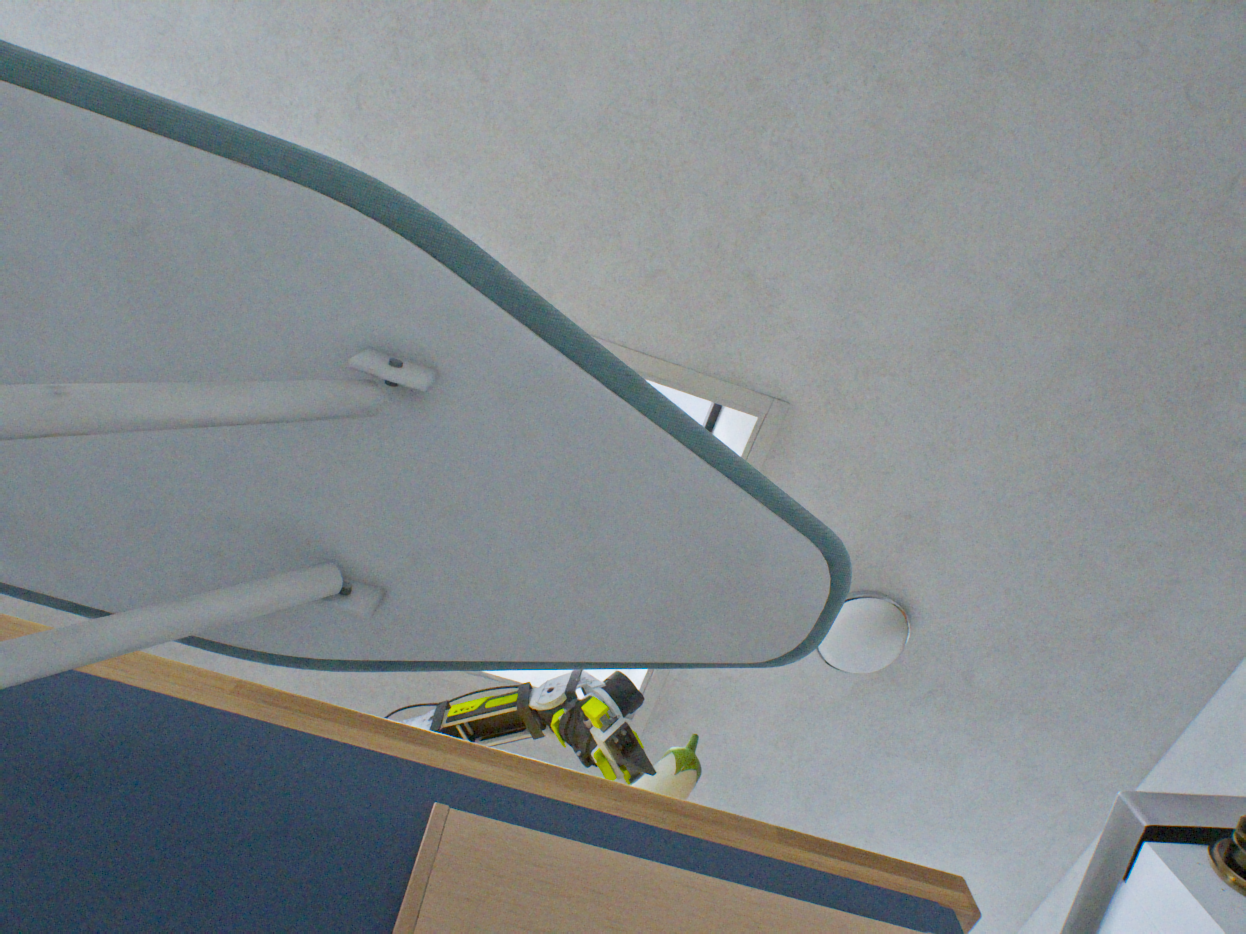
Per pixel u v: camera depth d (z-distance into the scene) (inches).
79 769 18.48
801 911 21.56
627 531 17.94
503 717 43.71
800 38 62.79
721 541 18.00
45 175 15.03
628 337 73.17
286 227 15.33
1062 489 78.48
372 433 17.09
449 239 15.55
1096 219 67.89
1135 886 23.17
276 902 17.15
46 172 15.01
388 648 19.46
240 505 17.89
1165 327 71.58
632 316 72.35
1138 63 62.94
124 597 19.01
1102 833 24.71
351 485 17.62
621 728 34.68
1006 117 64.78
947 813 96.86
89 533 18.29
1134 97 63.95
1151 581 82.59
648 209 68.44
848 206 67.94
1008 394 74.55
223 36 63.72
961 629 85.65
